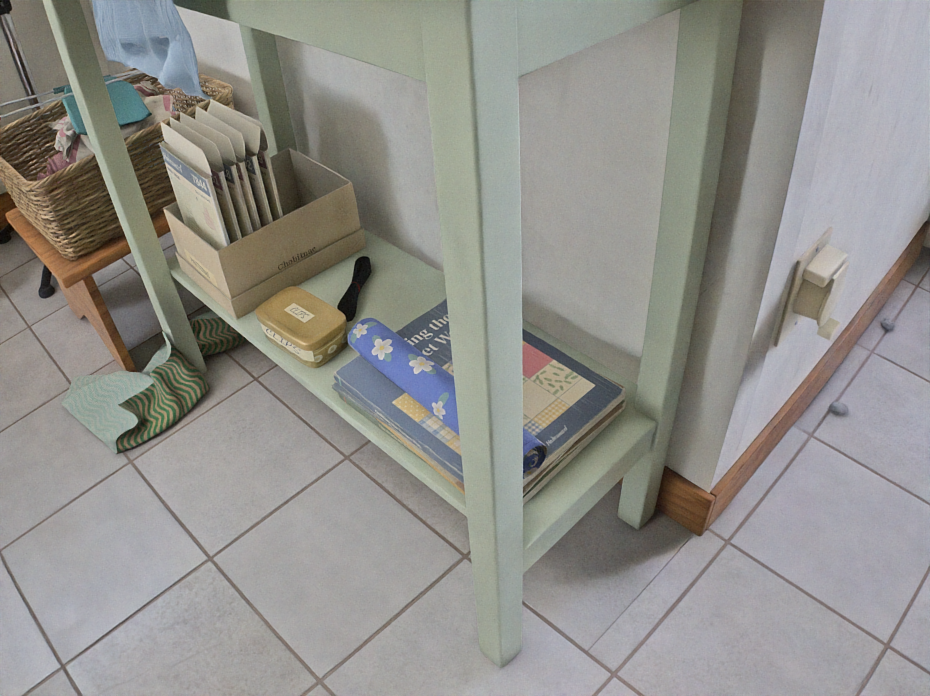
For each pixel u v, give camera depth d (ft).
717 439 2.895
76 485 3.677
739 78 2.015
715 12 1.761
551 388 2.810
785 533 3.226
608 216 2.701
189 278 3.686
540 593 3.117
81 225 3.628
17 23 5.008
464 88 1.280
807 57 1.827
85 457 3.816
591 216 2.764
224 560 3.319
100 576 3.271
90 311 4.135
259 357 4.306
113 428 3.948
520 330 1.753
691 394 2.874
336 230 3.589
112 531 3.457
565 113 2.578
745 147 2.127
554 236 2.975
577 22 1.409
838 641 2.818
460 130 1.349
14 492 3.656
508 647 2.793
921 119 3.124
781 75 1.913
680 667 2.820
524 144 2.814
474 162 1.372
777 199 2.141
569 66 2.447
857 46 2.027
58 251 3.811
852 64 2.060
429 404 2.674
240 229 3.313
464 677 2.864
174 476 3.694
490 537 2.232
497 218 1.491
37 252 3.836
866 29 2.026
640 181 2.501
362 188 3.836
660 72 2.201
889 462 3.453
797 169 2.081
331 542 3.367
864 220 3.044
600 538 3.295
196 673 2.913
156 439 3.884
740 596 3.022
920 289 4.393
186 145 3.068
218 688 2.863
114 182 3.291
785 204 2.135
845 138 2.316
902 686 2.636
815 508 3.306
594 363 3.067
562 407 2.737
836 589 2.993
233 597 3.176
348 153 3.753
